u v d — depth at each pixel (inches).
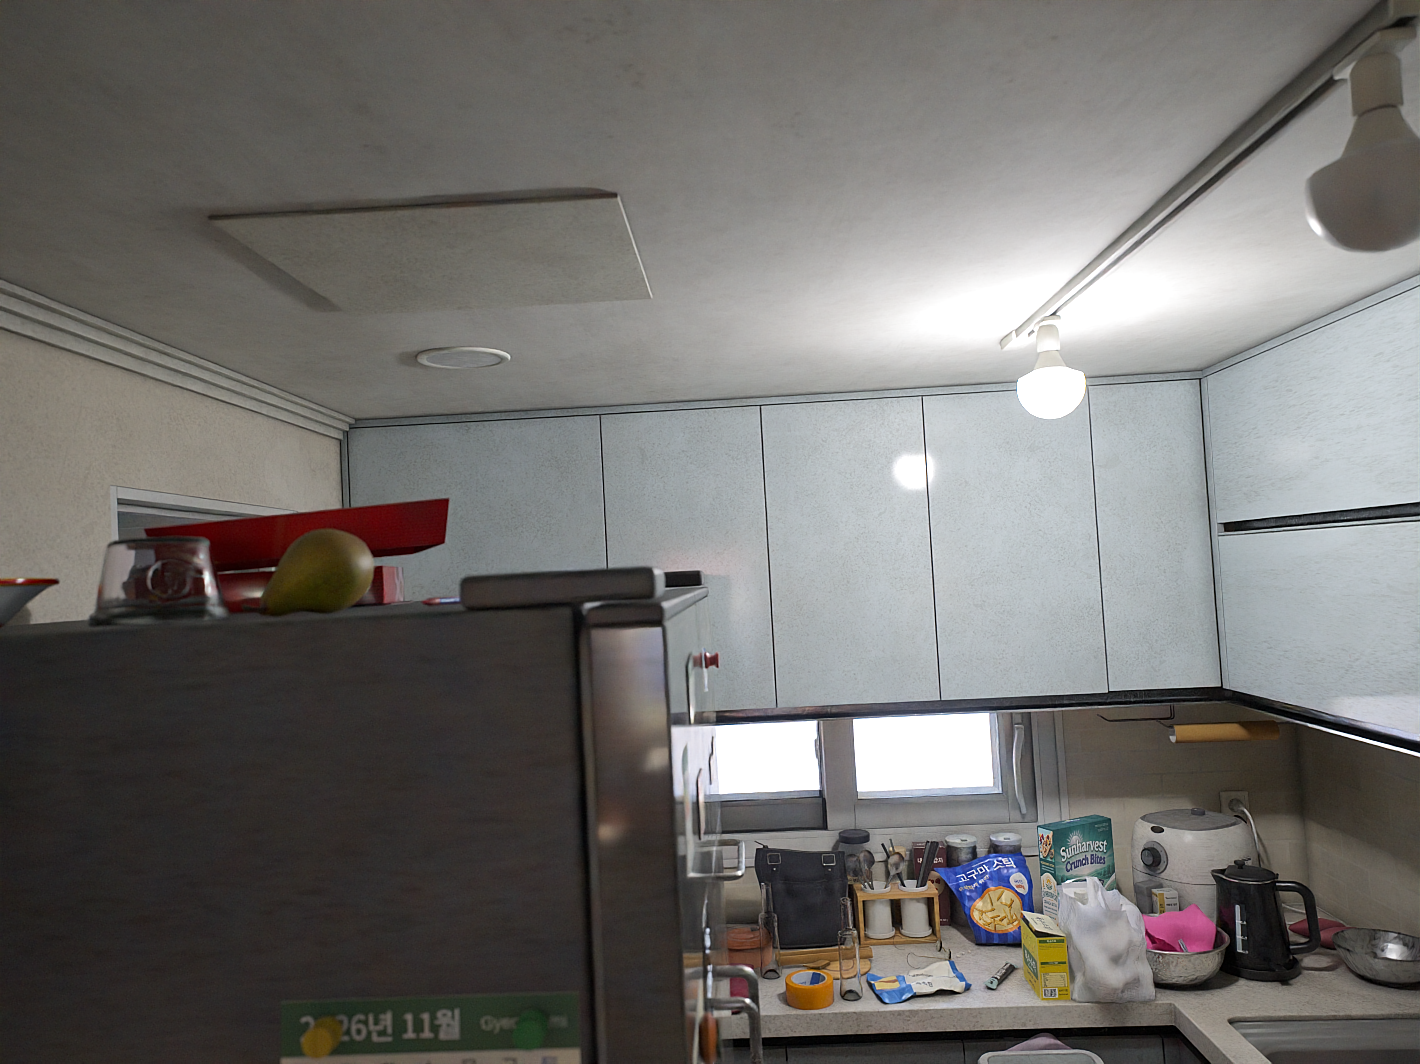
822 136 42.54
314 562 35.57
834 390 102.77
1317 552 83.70
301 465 95.92
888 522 103.15
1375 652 76.93
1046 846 103.68
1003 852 110.83
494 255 54.76
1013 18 34.27
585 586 29.28
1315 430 83.07
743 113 40.04
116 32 32.57
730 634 103.25
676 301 66.54
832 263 60.12
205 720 29.49
